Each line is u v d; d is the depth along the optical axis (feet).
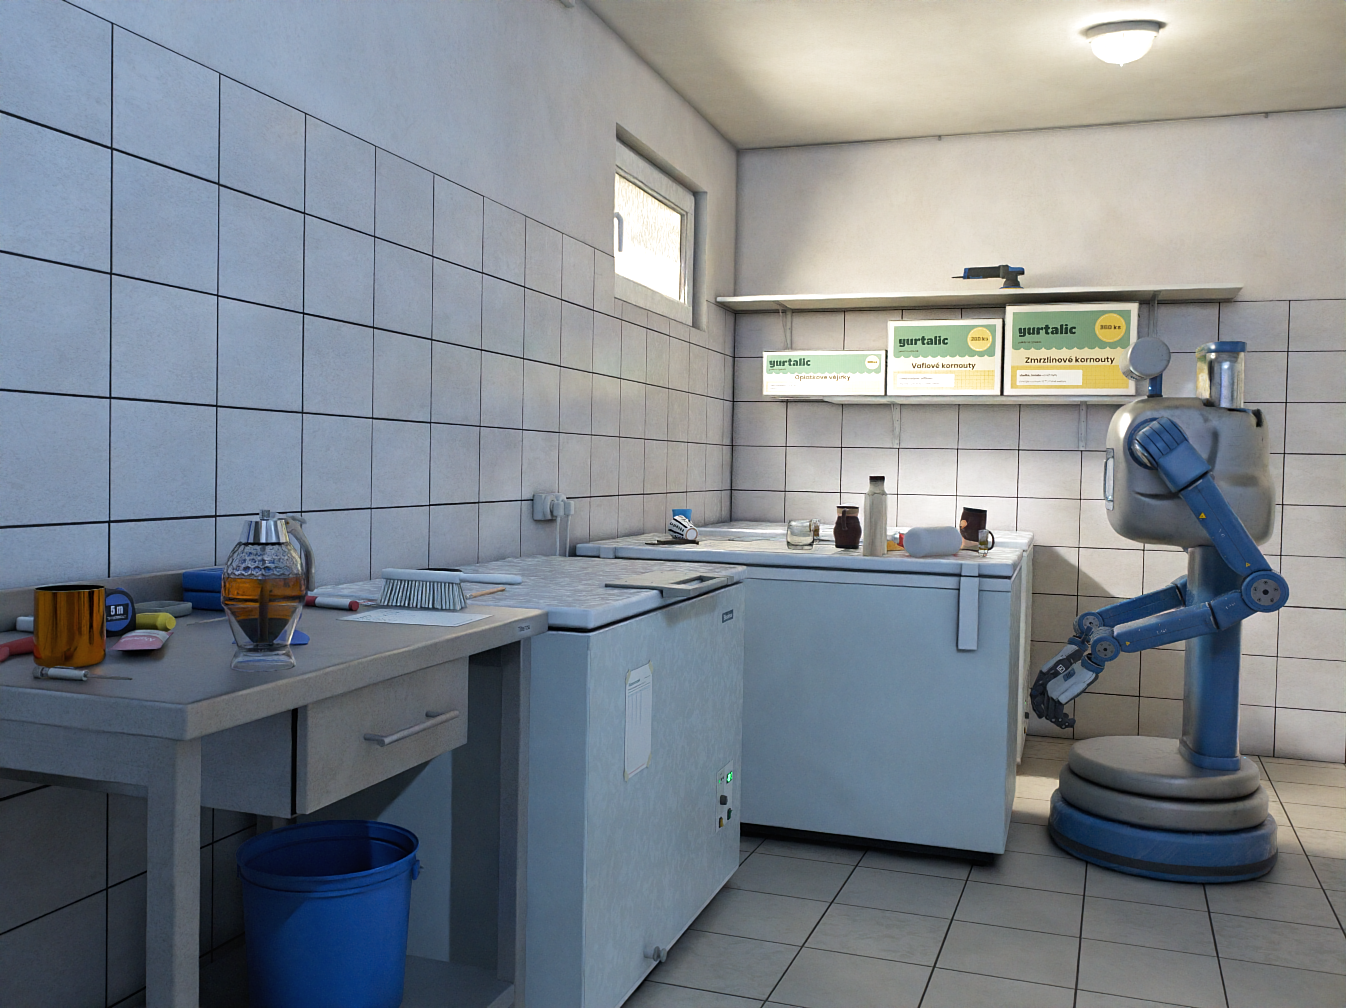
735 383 17.509
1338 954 9.001
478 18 9.914
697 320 16.189
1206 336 15.415
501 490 10.514
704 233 16.131
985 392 15.387
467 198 9.784
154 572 6.563
